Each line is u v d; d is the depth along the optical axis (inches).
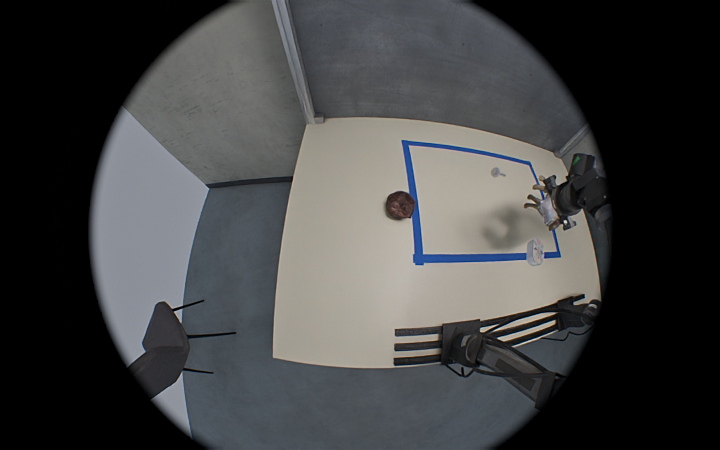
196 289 48.71
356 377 39.56
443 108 25.97
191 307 46.64
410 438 31.26
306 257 22.14
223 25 13.86
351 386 38.70
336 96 25.89
